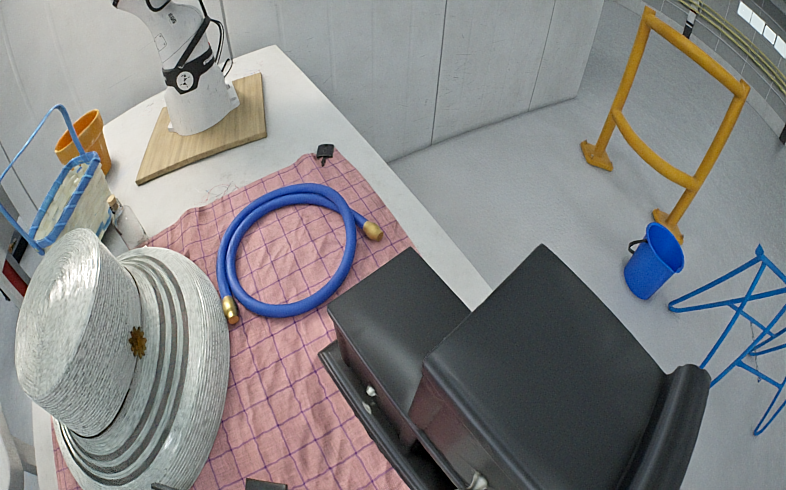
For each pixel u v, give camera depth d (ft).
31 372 0.437
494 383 0.366
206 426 0.849
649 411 0.329
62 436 0.624
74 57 1.698
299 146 1.798
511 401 0.353
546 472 0.299
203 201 1.529
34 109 1.575
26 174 1.816
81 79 1.901
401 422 0.754
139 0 1.091
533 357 0.387
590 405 0.344
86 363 0.557
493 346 0.396
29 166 1.814
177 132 1.861
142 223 1.433
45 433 0.675
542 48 5.898
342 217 1.386
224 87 1.879
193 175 1.658
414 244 1.397
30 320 0.524
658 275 3.649
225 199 1.532
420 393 0.485
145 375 0.791
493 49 5.207
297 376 1.043
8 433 0.602
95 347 0.598
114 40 1.958
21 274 2.345
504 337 0.403
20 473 0.515
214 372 0.944
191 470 0.767
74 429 0.544
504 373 0.374
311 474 0.854
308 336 1.132
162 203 1.523
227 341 1.069
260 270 1.289
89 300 0.608
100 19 1.698
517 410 0.346
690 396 0.276
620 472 0.285
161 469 0.695
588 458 0.303
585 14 5.830
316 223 1.448
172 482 0.704
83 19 1.543
